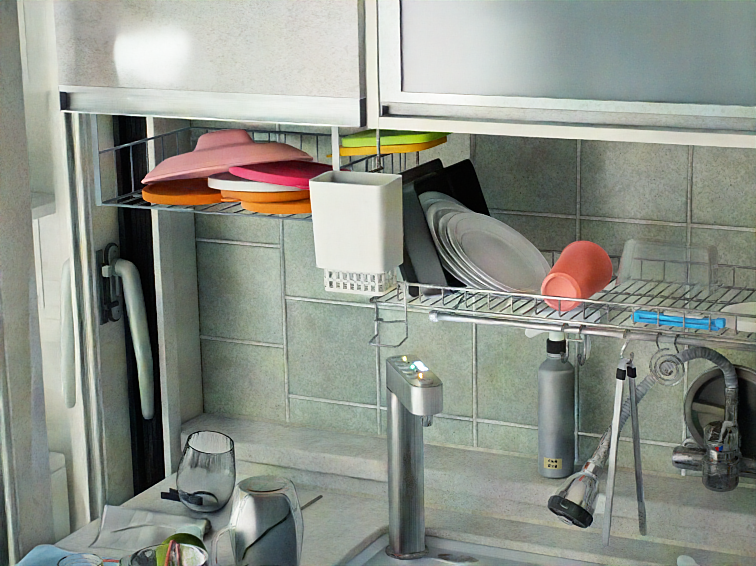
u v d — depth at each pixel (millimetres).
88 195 2620
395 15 2165
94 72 2381
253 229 2728
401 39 2174
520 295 2241
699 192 2399
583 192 2473
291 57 2243
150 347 2692
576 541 2444
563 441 2494
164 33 2318
